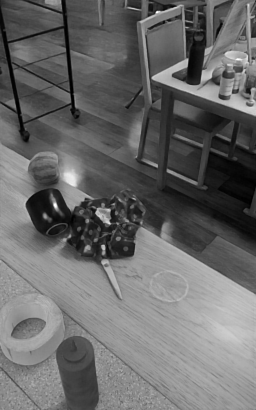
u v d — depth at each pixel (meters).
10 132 3.033
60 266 0.887
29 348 0.685
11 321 0.753
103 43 4.491
